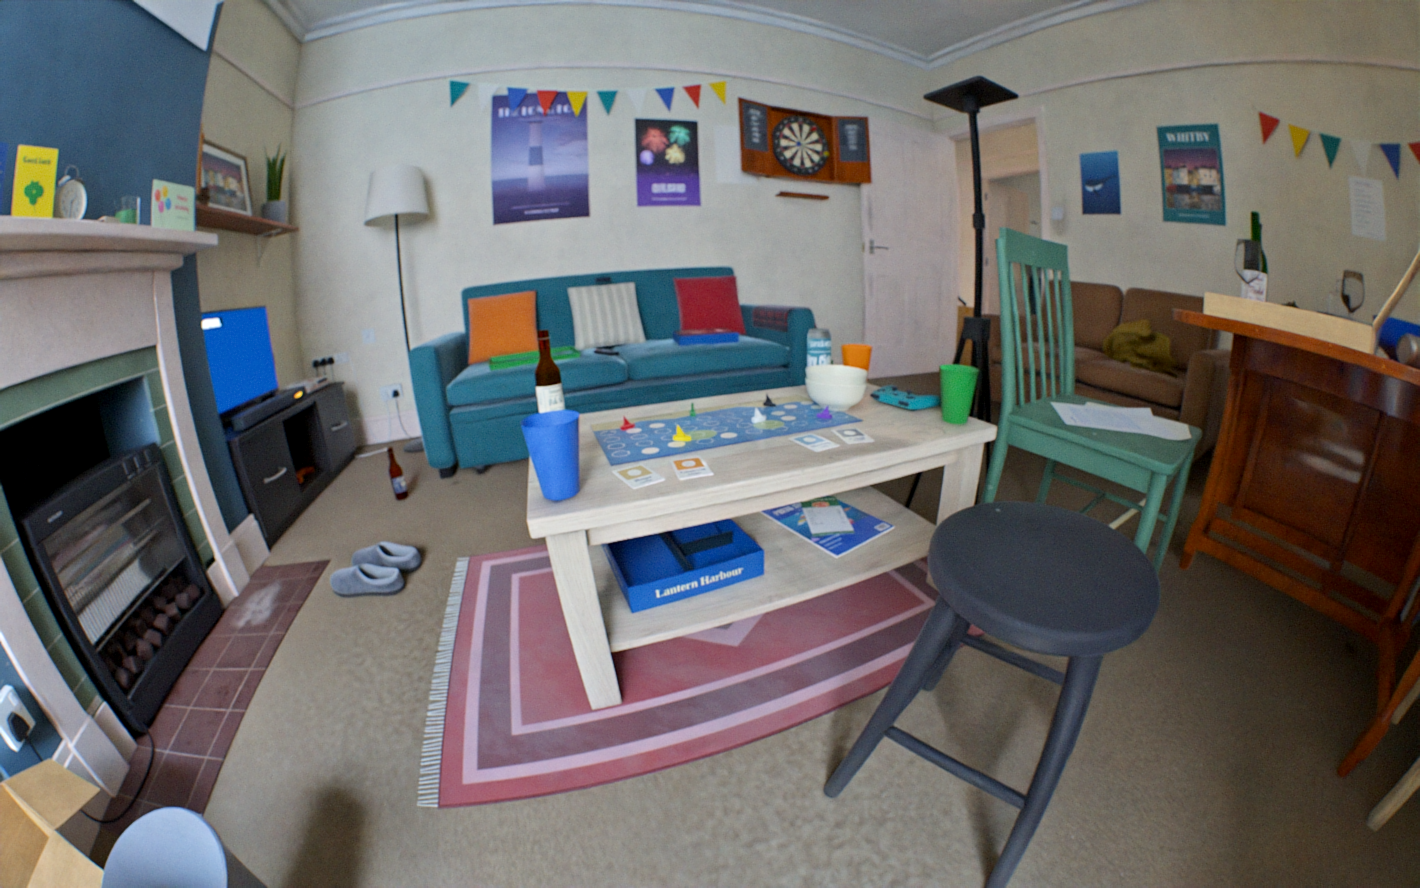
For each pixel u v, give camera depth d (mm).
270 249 1700
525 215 2458
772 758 674
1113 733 561
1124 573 386
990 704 714
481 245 2413
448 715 717
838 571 962
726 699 803
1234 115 1106
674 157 2667
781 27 2589
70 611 260
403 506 1616
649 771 647
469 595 1100
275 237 1738
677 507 696
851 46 2811
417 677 805
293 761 511
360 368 2313
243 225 1315
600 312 2388
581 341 2359
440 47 1911
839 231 3221
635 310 2487
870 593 1090
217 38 762
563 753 671
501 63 2096
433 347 1736
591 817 558
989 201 4476
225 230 1262
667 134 2605
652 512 684
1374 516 421
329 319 2155
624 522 715
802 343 2319
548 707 771
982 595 399
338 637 876
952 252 3507
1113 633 311
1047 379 2071
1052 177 2414
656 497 683
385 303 2279
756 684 838
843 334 3469
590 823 548
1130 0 1310
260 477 1198
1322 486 612
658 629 811
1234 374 757
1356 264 710
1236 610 711
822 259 3235
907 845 484
